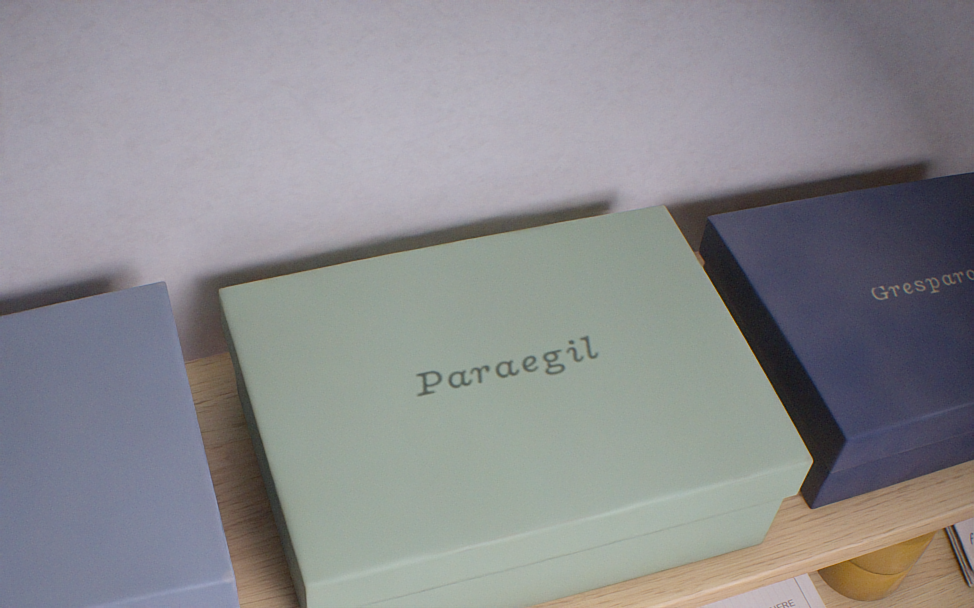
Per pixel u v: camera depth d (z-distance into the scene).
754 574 0.735
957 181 0.817
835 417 0.697
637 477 0.662
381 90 0.709
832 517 0.757
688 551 0.724
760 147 0.835
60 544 0.607
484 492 0.658
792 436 0.677
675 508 0.667
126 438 0.642
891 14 0.755
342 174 0.756
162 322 0.686
